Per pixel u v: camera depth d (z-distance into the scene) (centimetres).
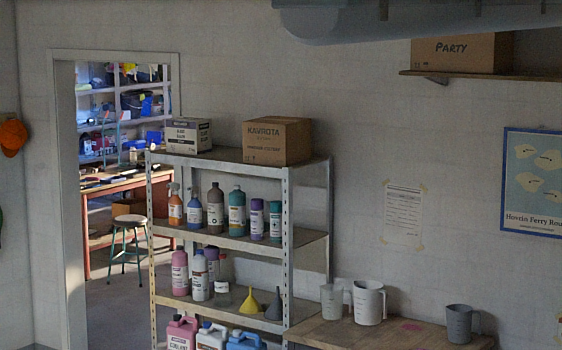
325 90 432.2
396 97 410.3
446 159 400.5
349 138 428.5
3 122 555.2
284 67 444.2
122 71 1110.9
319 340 396.7
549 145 371.1
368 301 411.8
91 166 1133.2
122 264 786.3
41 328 590.5
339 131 431.2
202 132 446.9
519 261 387.7
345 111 427.4
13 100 562.1
